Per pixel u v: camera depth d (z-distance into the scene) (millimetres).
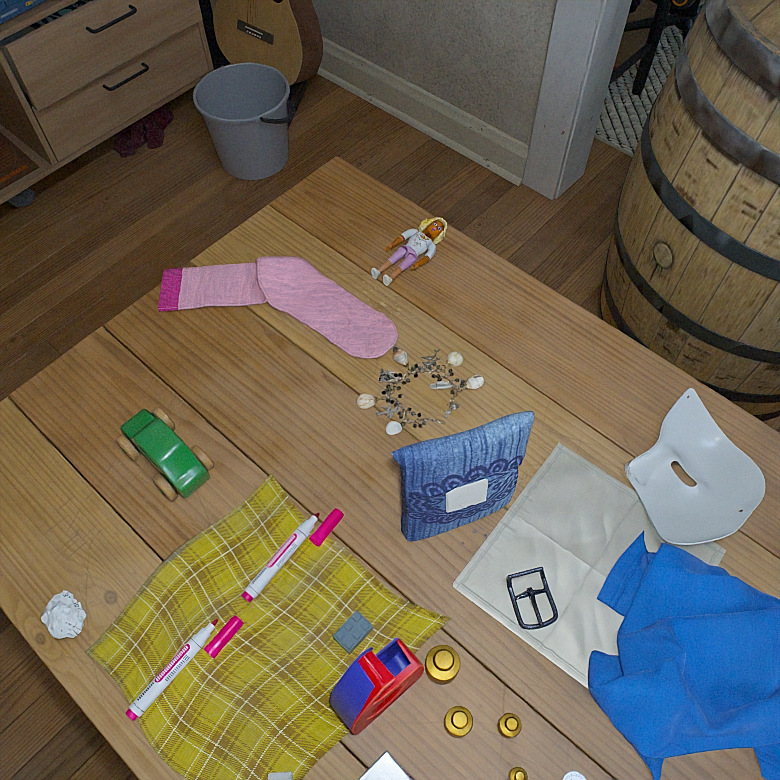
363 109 2316
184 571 740
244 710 668
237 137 1972
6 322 1847
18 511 777
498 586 732
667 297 1431
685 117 1226
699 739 650
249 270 955
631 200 1458
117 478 799
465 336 905
